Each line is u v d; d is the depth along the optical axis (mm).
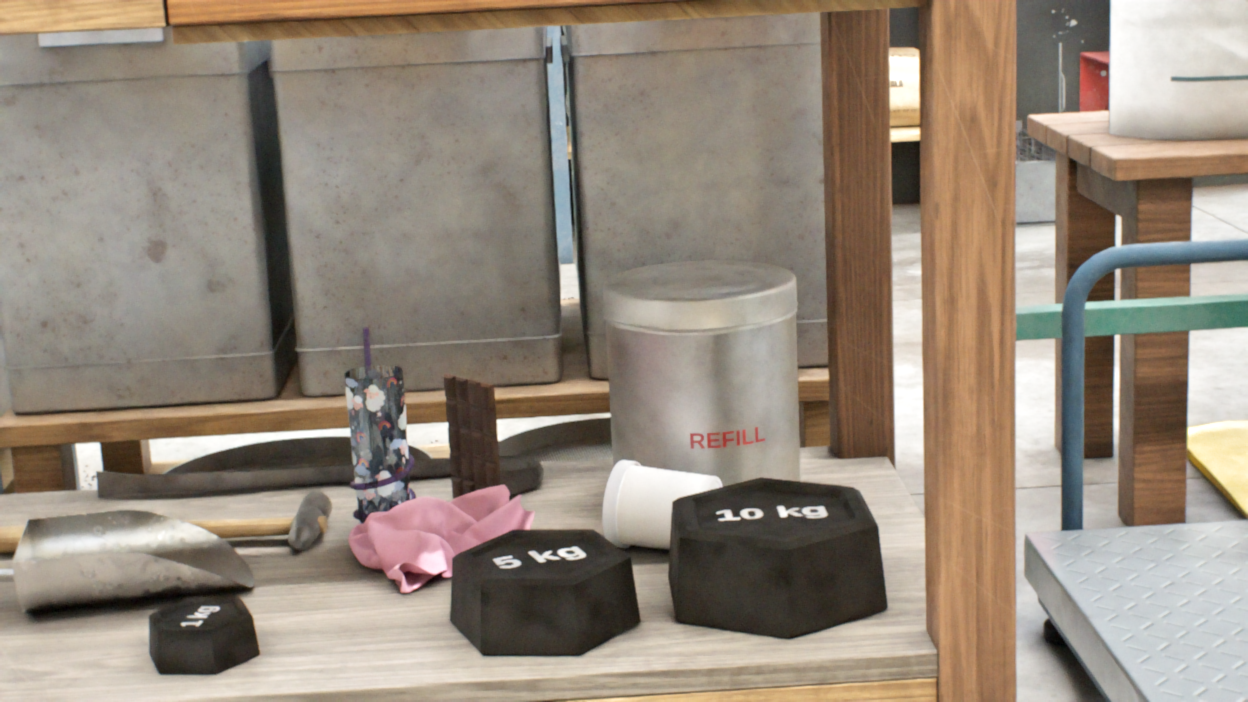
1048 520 2245
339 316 2019
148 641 1522
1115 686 1624
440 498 1836
